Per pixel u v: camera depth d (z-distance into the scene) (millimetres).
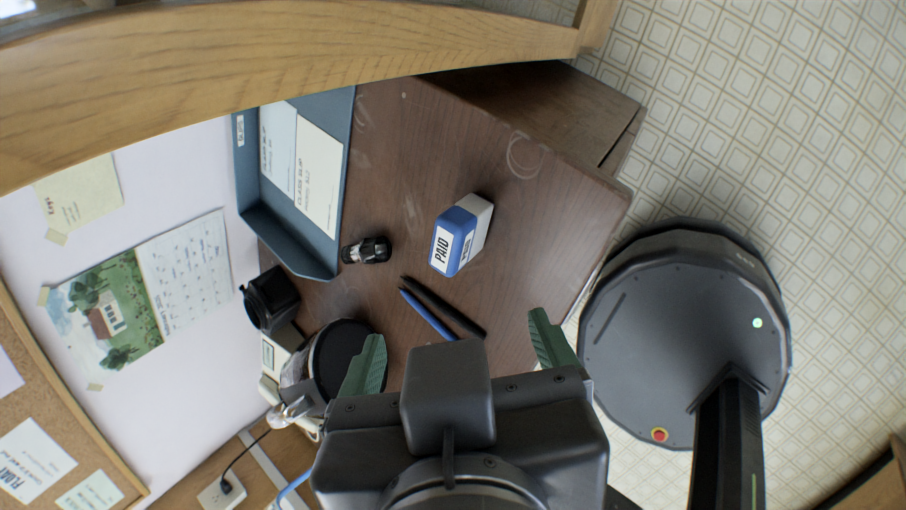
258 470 990
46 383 443
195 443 893
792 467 835
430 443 119
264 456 1025
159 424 744
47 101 91
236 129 568
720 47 684
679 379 787
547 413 127
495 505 89
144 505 797
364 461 123
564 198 332
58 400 473
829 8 488
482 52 335
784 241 721
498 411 138
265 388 824
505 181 364
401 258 500
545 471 111
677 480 1138
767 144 686
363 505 119
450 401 115
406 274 505
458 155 387
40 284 402
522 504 91
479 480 101
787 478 853
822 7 498
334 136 488
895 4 368
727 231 737
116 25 101
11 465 404
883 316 571
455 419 116
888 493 484
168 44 121
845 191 586
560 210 339
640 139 884
